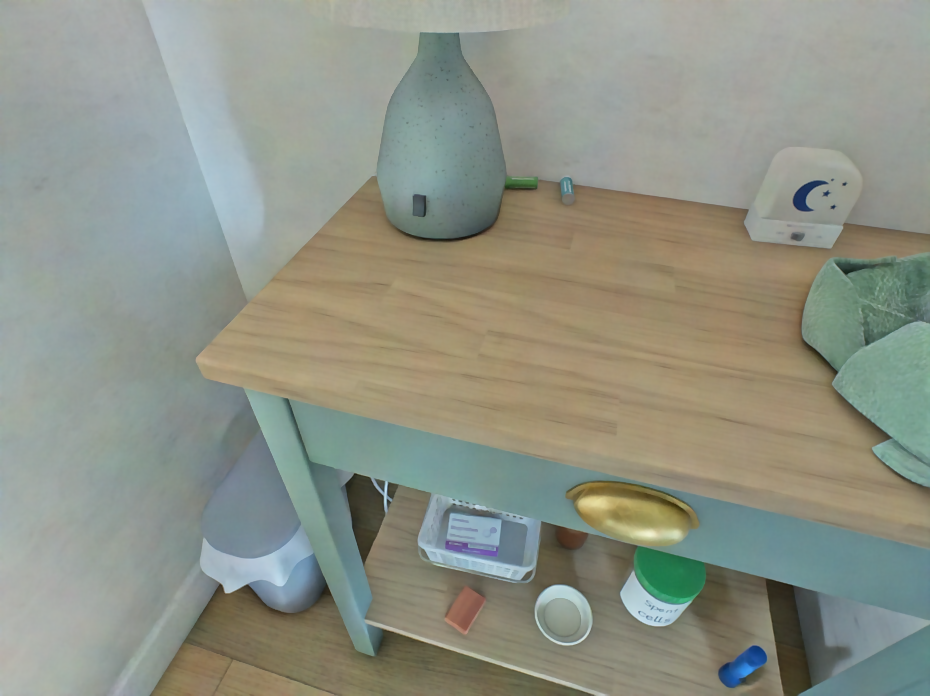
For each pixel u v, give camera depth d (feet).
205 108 2.302
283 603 3.059
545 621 2.617
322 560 2.180
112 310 2.206
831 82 1.618
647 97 1.790
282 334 1.361
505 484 1.411
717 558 1.385
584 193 1.993
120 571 2.546
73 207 1.950
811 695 2.003
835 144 1.727
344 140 2.222
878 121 1.652
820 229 1.683
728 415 1.178
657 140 1.876
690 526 1.279
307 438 1.538
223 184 2.564
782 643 3.130
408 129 1.503
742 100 1.717
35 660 2.186
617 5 1.638
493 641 2.562
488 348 1.333
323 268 1.588
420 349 1.327
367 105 2.089
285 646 3.077
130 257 2.241
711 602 2.714
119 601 2.580
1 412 1.846
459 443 1.340
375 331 1.375
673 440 1.124
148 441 2.556
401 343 1.342
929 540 1.001
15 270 1.796
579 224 1.814
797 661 3.056
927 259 1.311
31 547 2.063
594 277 1.576
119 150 2.088
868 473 1.067
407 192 1.590
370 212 1.853
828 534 1.183
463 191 1.579
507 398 1.208
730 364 1.303
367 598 2.615
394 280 1.547
